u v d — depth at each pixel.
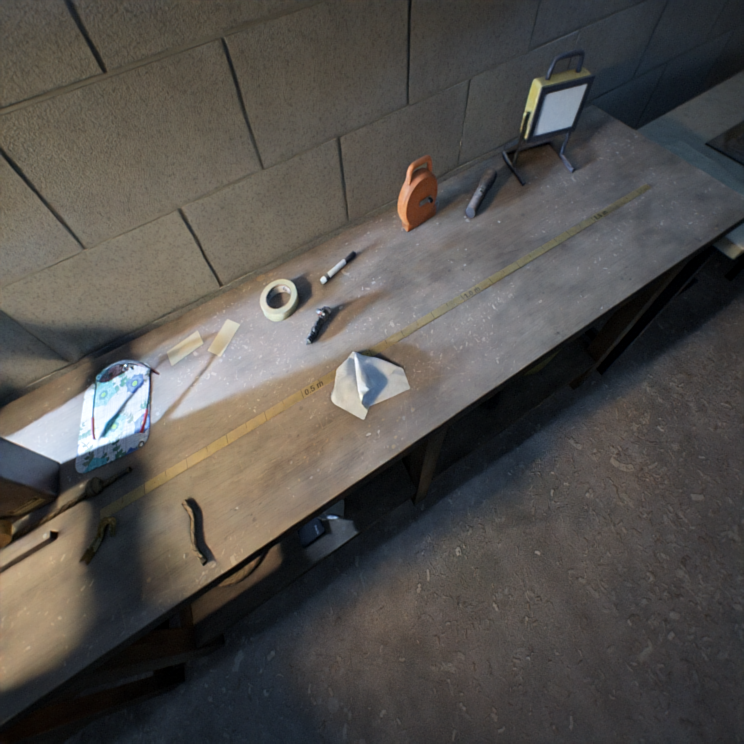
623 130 1.138
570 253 0.902
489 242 0.948
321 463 0.695
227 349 0.855
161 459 0.731
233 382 0.807
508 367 0.760
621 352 1.558
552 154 1.111
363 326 0.850
